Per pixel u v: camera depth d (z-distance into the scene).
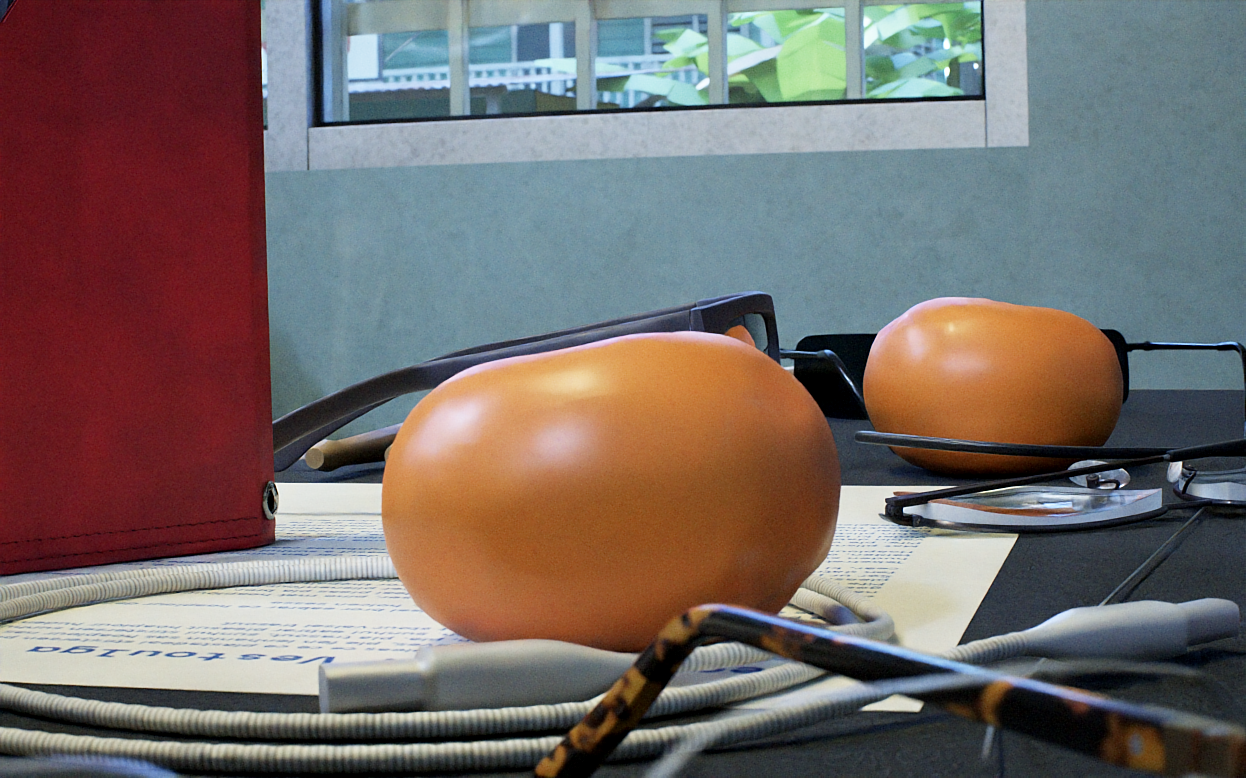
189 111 0.482
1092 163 1.771
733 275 1.878
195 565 0.444
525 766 0.279
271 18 2.047
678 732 0.284
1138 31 1.751
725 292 1.882
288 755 0.276
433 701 0.302
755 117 1.900
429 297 1.973
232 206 0.490
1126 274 1.768
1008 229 1.798
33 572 0.463
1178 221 1.751
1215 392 0.970
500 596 0.338
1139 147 1.758
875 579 0.434
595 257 1.919
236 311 0.492
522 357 0.348
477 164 1.949
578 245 1.923
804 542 0.345
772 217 1.864
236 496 0.493
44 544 0.462
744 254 1.874
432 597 0.349
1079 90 1.770
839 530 0.512
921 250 1.823
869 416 0.642
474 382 0.345
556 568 0.332
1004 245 1.800
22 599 0.403
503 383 0.341
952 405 0.609
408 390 0.555
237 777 0.276
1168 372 1.762
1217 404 0.896
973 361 0.608
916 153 1.819
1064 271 1.785
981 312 0.616
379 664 0.304
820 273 1.853
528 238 1.938
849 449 0.724
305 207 2.009
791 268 1.861
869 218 1.836
